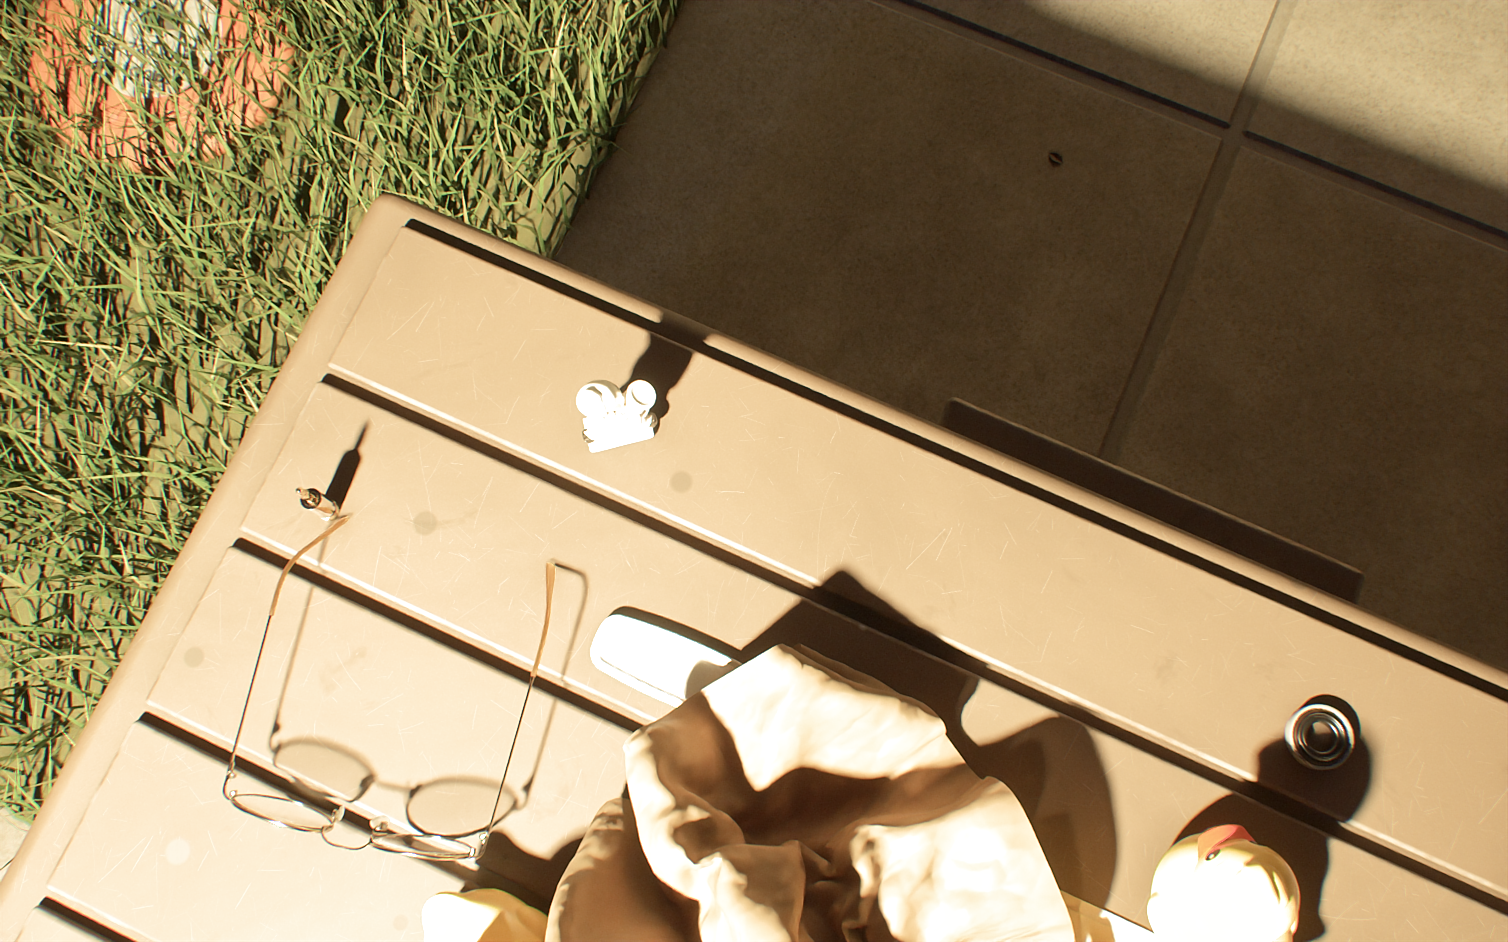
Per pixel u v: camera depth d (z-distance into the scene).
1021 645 0.693
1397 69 1.380
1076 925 0.660
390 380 0.732
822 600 0.708
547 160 1.367
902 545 0.706
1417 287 1.324
